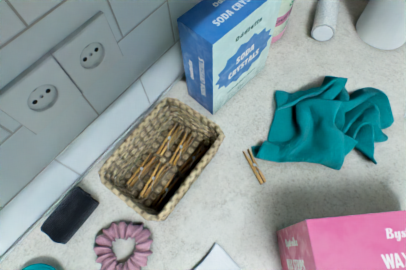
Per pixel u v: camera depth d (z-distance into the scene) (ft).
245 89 1.964
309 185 1.660
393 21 1.853
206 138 1.739
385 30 1.932
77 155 1.586
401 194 1.616
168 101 1.653
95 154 1.732
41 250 1.554
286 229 1.331
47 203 1.614
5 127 1.094
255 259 1.499
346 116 1.741
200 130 1.704
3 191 1.280
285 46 2.117
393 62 2.021
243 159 1.745
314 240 1.016
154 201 1.607
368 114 1.709
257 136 1.808
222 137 1.533
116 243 1.558
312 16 2.241
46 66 1.050
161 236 1.567
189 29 1.314
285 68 2.029
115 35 1.292
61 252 1.547
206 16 1.337
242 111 1.890
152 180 1.641
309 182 1.667
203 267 1.468
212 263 1.486
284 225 1.568
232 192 1.659
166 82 1.937
